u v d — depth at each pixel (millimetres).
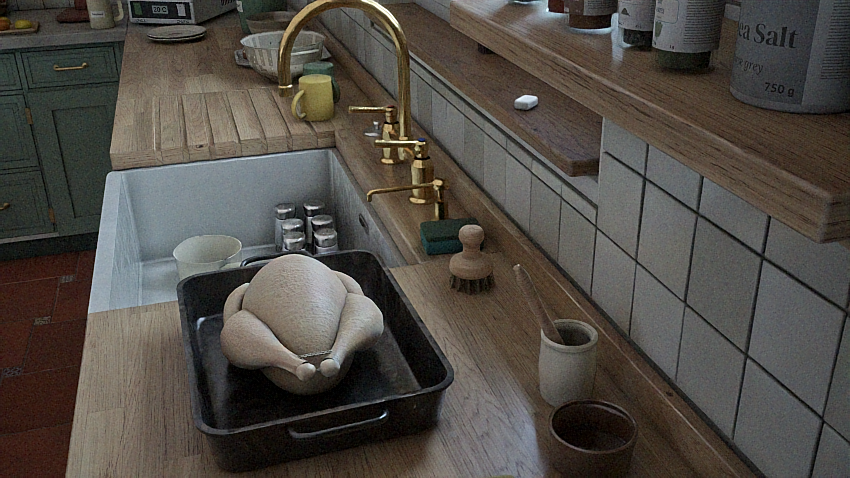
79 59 3158
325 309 1000
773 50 482
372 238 1612
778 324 744
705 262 839
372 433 917
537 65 669
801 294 709
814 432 718
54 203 3324
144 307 1215
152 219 1904
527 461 898
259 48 2256
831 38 467
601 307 1080
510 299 1215
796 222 402
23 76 3128
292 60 2276
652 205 924
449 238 1341
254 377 1044
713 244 822
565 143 1114
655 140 514
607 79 568
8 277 3307
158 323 1173
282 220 1925
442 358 962
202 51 2725
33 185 3299
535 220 1255
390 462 900
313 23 2900
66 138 3244
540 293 1217
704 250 838
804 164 414
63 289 3207
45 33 3081
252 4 2888
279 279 1027
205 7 3185
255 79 2388
